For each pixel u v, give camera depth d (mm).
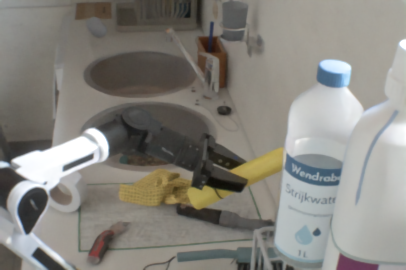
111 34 2520
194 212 1431
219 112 1924
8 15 2855
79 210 1461
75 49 2363
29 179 841
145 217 1449
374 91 899
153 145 1017
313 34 1165
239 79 1889
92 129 963
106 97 2004
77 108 1929
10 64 2987
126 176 1602
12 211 820
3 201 832
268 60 1521
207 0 2443
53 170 874
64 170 902
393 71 493
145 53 2352
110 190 1541
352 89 985
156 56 2352
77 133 1790
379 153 500
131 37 2496
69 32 2527
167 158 1029
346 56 1003
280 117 1436
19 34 2914
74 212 1456
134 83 2402
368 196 519
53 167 872
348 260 561
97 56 2308
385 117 506
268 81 1532
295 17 1275
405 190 509
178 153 1022
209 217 1419
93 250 1304
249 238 1395
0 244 2632
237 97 1934
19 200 814
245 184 1036
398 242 537
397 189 509
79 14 2722
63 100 1974
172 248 1356
